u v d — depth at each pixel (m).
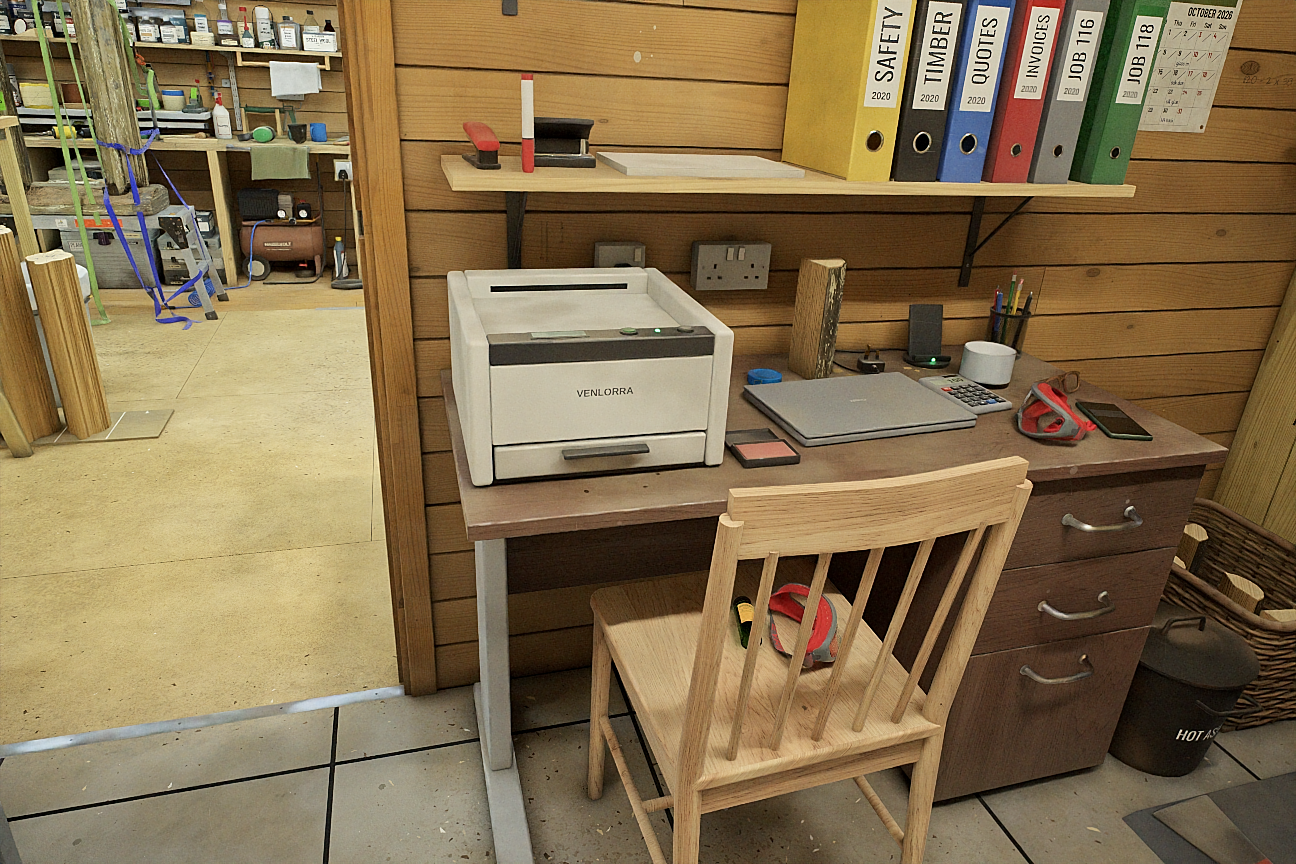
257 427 3.024
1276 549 2.156
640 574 1.667
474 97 1.385
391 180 1.384
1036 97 1.390
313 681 1.834
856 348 1.793
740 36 1.468
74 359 2.774
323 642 1.956
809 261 1.537
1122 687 1.603
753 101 1.520
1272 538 2.046
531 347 1.070
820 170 1.433
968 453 1.321
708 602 0.915
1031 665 1.498
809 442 1.302
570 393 1.113
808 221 1.645
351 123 1.383
